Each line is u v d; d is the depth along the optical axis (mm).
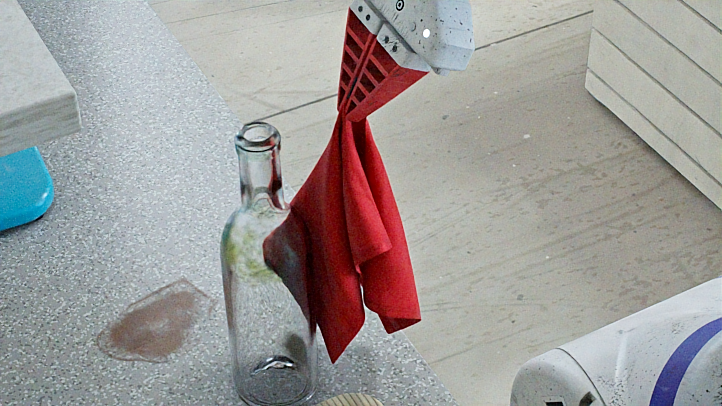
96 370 1183
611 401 909
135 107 1459
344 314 1066
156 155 1399
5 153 601
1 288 1259
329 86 3018
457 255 2612
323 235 1057
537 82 3016
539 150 2841
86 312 1235
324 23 3201
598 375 925
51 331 1218
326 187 1027
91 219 1328
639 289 2536
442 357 2419
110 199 1349
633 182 2761
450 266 2590
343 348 1091
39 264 1282
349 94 1003
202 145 1409
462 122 2915
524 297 2526
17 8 649
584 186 2754
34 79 607
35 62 617
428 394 1156
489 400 2344
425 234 2657
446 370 2396
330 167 1019
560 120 2915
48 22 1582
